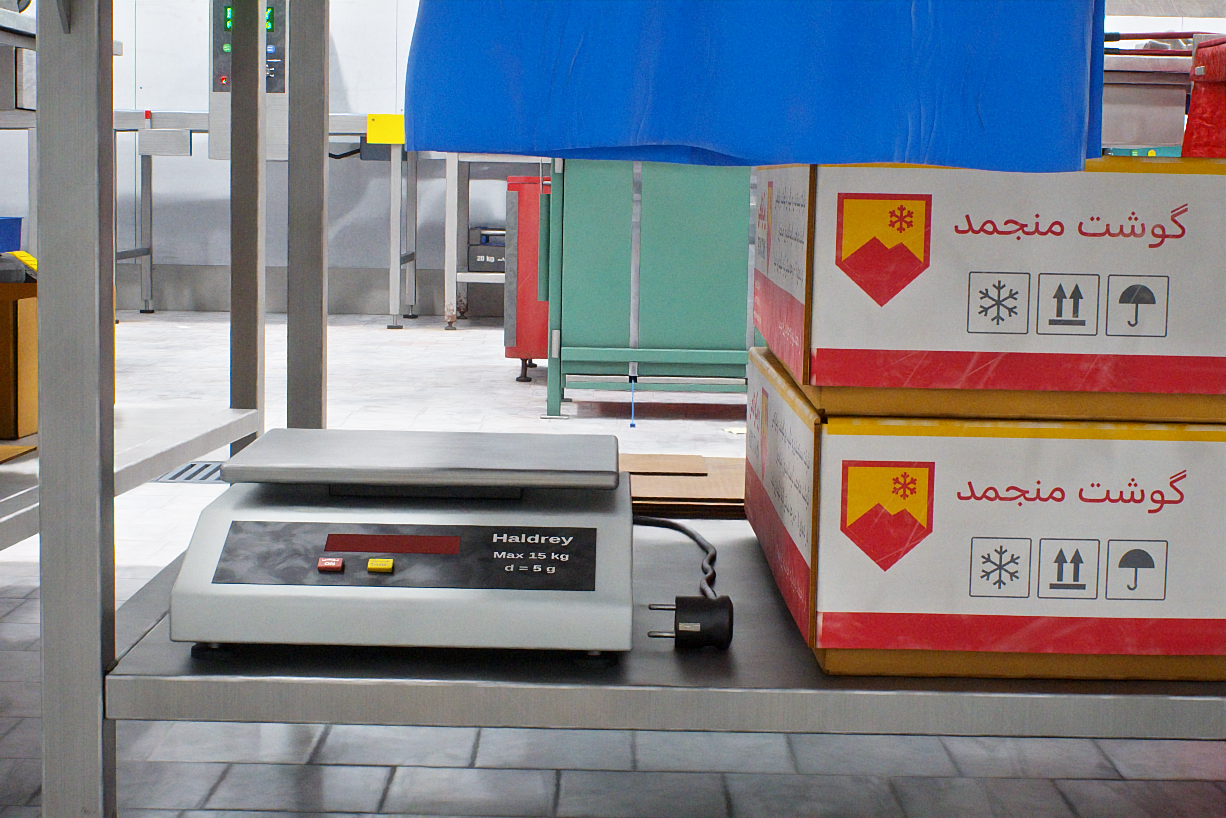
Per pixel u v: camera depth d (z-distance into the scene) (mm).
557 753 2059
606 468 1543
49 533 1372
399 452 1609
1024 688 1396
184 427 2726
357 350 6722
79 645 1379
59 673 1381
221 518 1505
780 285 1619
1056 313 1386
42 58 1341
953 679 1418
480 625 1413
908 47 1064
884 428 1394
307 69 2385
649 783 1962
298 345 2417
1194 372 1389
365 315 8397
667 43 1079
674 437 4611
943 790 1957
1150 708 1386
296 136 2393
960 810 1895
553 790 1934
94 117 1344
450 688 1384
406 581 1432
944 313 1386
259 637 1414
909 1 1062
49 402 1363
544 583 1433
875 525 1400
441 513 1518
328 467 1530
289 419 2425
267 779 1949
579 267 4875
